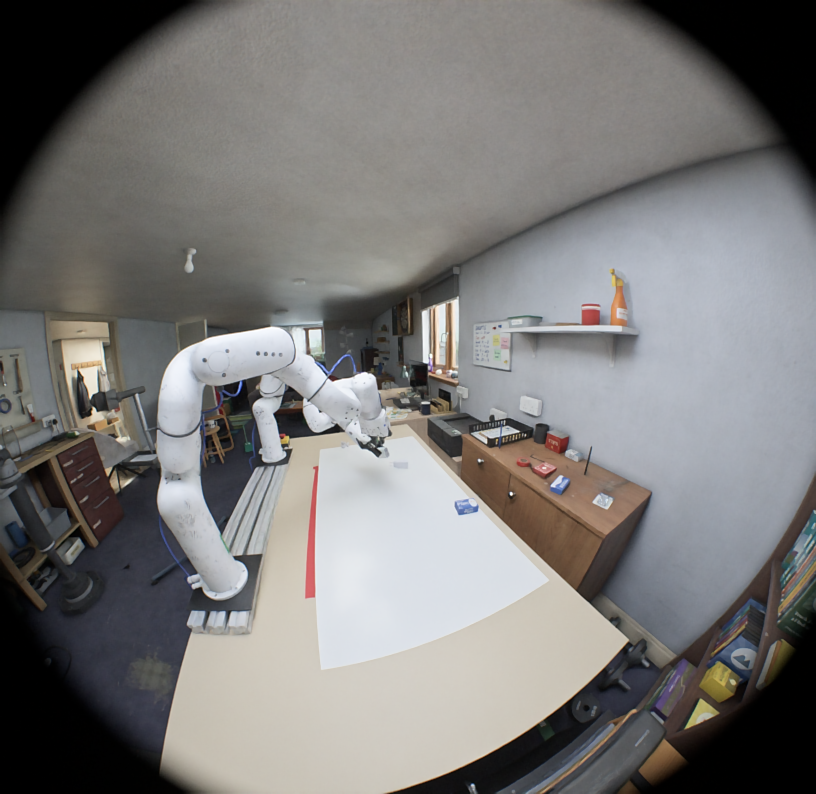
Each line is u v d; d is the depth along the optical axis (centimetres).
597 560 59.1
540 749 23.1
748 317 30.7
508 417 154.2
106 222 39.9
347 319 597.3
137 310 166.0
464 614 41.1
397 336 404.0
